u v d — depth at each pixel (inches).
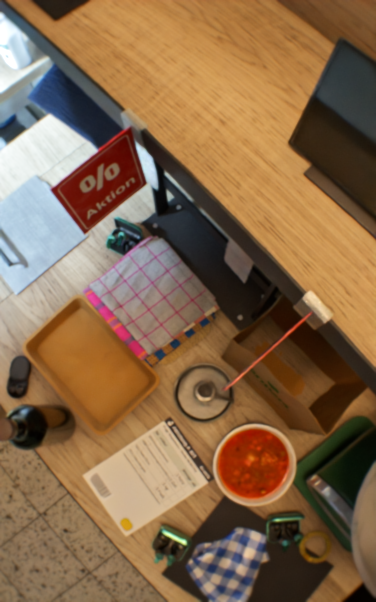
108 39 14.09
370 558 21.16
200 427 35.10
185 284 36.07
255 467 32.59
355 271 12.32
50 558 64.98
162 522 33.55
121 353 36.24
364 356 11.35
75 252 38.13
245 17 14.28
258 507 33.74
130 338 35.02
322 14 13.39
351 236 12.53
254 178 12.91
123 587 64.06
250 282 37.27
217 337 36.57
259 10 14.36
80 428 35.11
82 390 35.64
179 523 33.52
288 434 34.92
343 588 32.17
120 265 36.56
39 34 13.69
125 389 35.64
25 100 49.44
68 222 38.54
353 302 12.14
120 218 36.33
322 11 13.28
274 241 12.51
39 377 35.96
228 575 32.05
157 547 32.56
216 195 12.80
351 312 12.08
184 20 14.25
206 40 14.04
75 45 14.06
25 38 44.33
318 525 33.35
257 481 32.36
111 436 34.98
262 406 35.40
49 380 34.74
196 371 35.74
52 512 66.58
